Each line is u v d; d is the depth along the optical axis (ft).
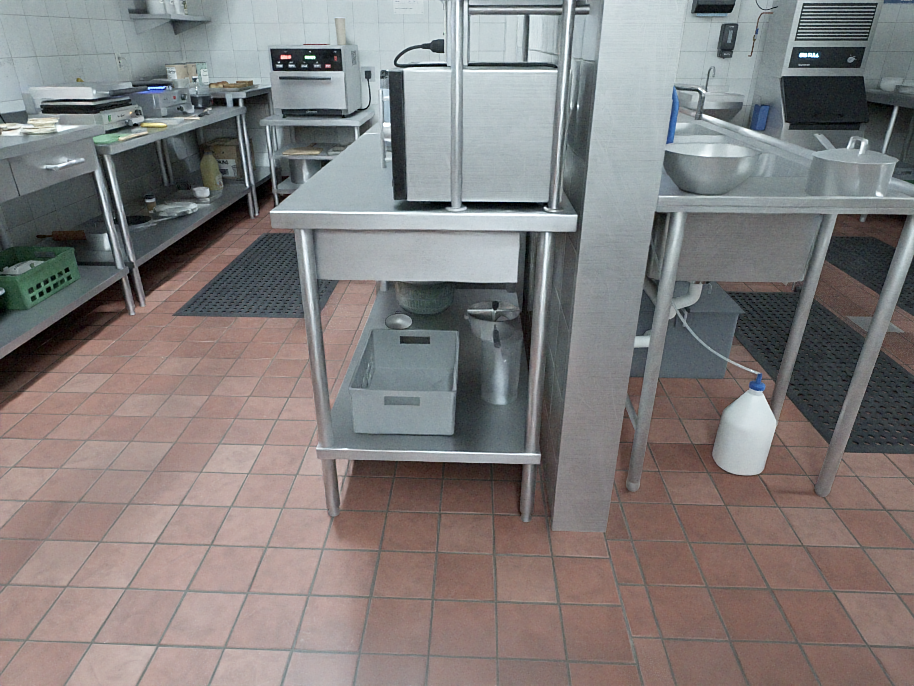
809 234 6.129
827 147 5.504
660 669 4.498
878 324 5.334
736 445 6.351
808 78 14.895
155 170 15.437
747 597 5.082
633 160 4.229
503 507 6.057
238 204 17.154
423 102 4.299
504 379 6.675
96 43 12.953
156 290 11.294
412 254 4.878
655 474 6.515
